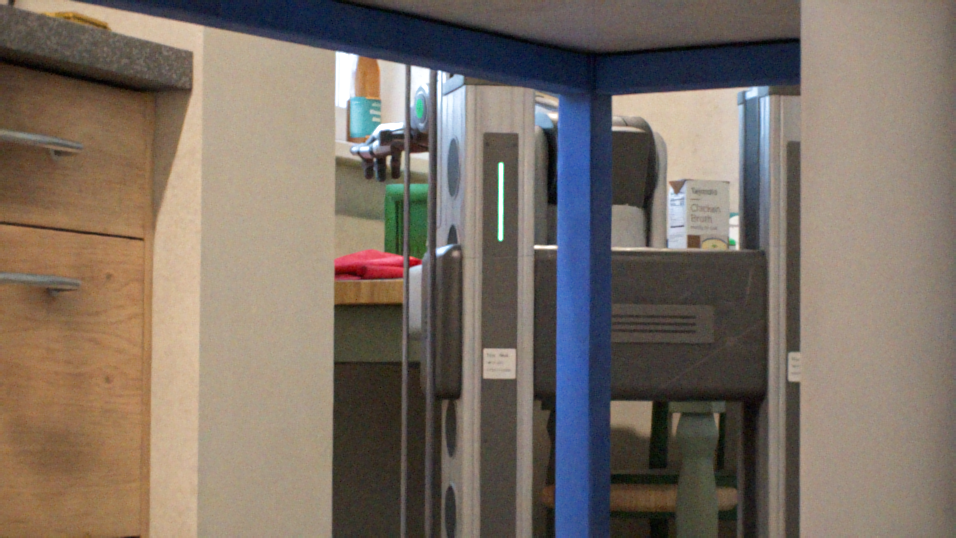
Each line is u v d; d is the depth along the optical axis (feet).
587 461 6.099
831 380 2.738
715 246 12.379
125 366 8.768
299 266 9.544
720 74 5.965
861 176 2.729
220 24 5.081
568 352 6.137
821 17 2.765
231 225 9.088
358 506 14.761
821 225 2.755
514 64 5.869
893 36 2.729
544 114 10.910
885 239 2.720
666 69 6.038
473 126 9.959
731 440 17.068
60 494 8.401
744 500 10.410
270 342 9.336
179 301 8.912
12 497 8.155
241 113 9.162
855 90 2.735
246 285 9.181
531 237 9.987
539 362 10.006
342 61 15.855
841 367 2.730
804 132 2.795
